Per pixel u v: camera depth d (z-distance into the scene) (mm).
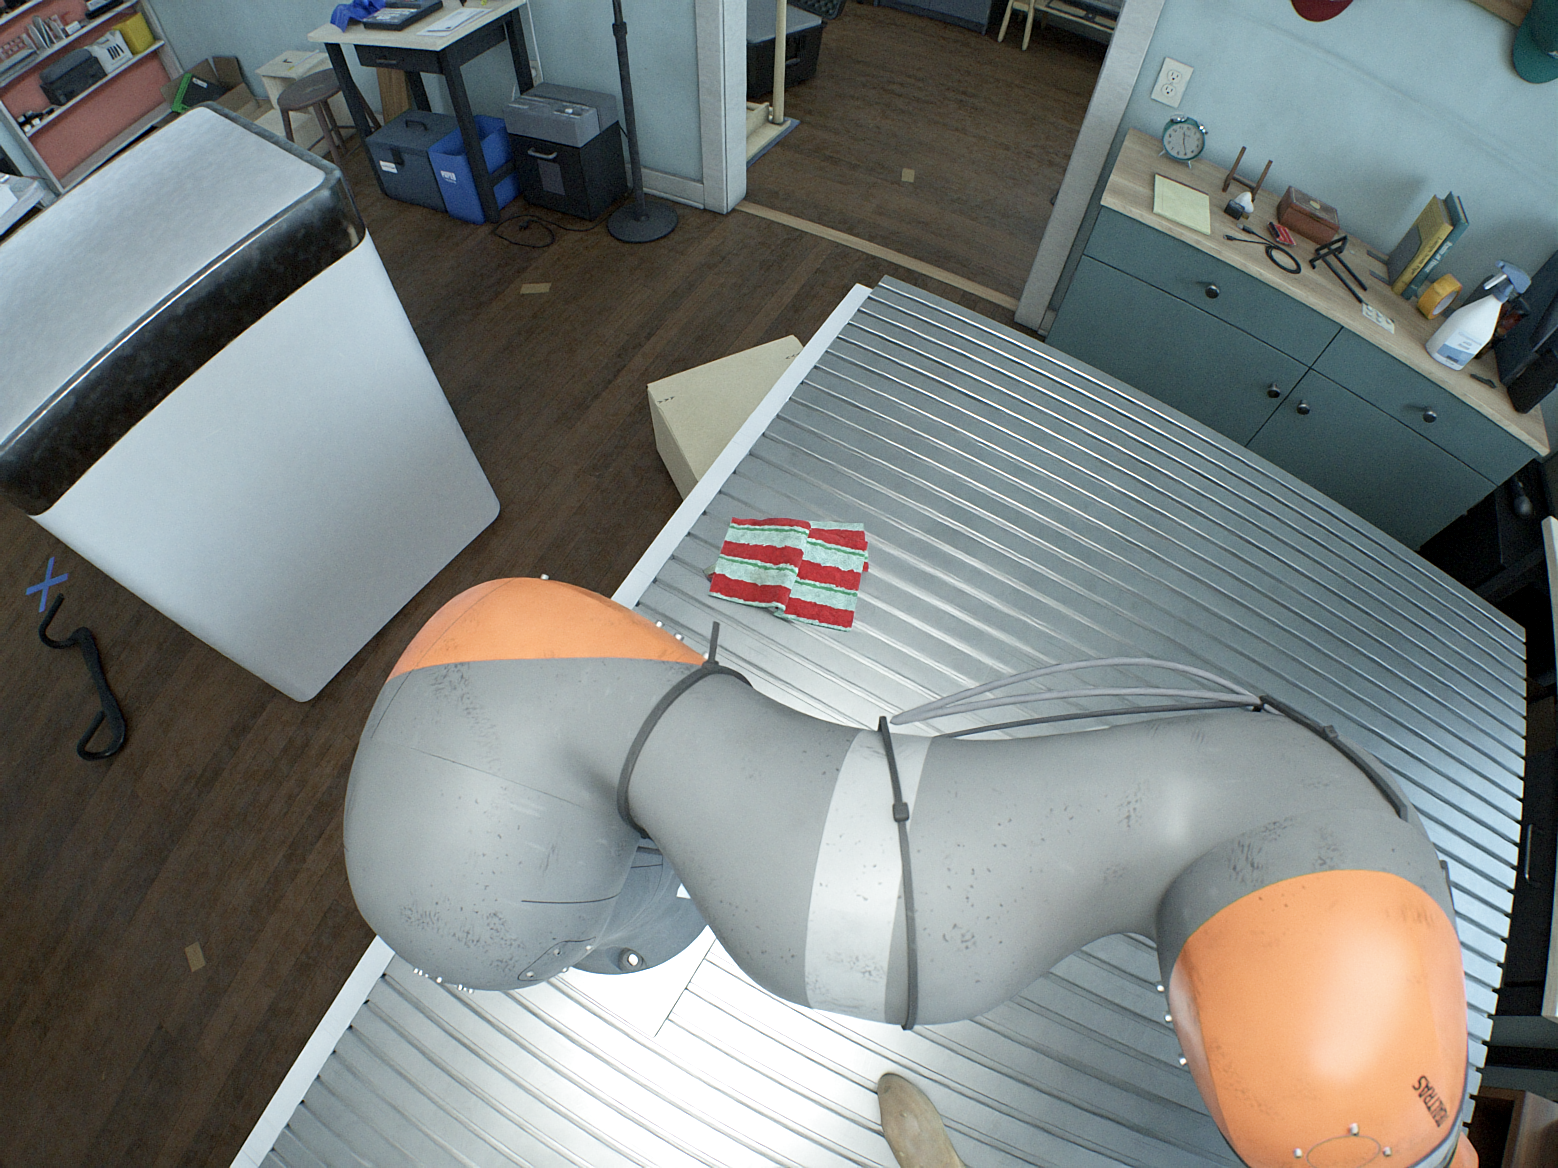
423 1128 604
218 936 1297
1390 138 1129
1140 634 866
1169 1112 610
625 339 2081
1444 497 1332
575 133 2019
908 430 1005
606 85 2107
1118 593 891
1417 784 778
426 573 1655
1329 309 1192
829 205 2410
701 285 2194
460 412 1953
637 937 593
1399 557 938
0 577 1682
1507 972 754
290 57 2404
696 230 2326
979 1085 635
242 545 1144
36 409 706
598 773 330
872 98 2820
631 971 661
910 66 3007
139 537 943
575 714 333
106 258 851
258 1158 558
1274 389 1397
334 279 1005
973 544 918
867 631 874
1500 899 689
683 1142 616
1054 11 2955
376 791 321
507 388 1993
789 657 858
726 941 294
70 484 791
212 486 1024
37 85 2330
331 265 987
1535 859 802
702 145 2151
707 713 327
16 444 689
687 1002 673
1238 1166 583
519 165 2245
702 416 1630
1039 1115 618
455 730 329
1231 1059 201
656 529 1789
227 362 927
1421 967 174
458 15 1753
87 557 886
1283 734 288
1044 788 286
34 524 1774
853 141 2630
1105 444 1011
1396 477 1384
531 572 1730
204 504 1028
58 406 720
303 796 1459
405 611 1675
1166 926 269
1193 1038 223
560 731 332
